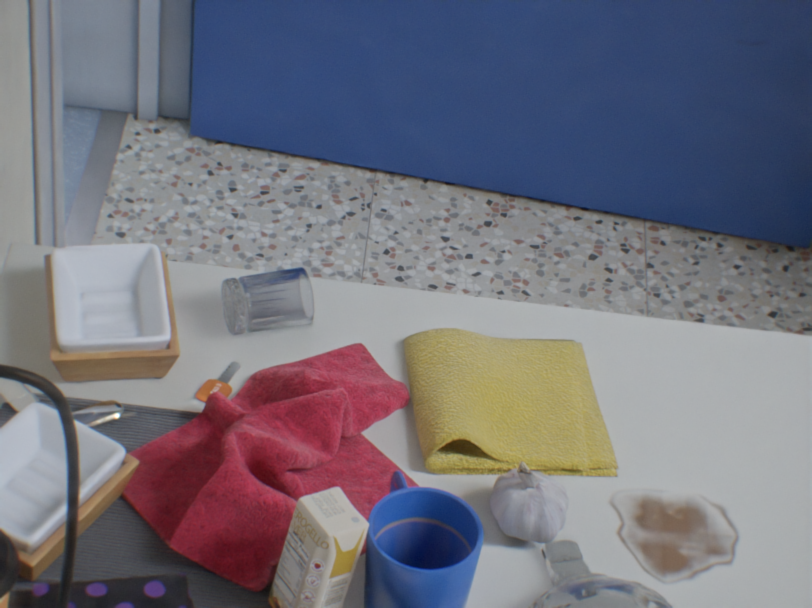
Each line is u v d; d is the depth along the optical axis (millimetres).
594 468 1570
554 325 1696
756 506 1563
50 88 1887
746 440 1616
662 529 1534
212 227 2913
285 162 3041
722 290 2919
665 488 1568
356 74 2927
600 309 2862
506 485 1494
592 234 2985
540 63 2863
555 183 2990
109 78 3054
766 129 2869
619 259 2948
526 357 1651
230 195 2970
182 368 1614
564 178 2982
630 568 1503
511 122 2935
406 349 1645
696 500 1561
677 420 1625
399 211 2981
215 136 3040
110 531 1475
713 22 2774
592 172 2966
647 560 1510
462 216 2987
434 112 2946
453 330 1649
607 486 1563
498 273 2899
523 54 2858
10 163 1774
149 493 1500
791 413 1644
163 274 1640
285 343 1647
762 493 1574
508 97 2908
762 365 1684
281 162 3040
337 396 1529
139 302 1632
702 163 2924
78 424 1482
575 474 1567
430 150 2990
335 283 1708
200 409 1582
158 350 1573
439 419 1560
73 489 1140
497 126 2943
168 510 1487
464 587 1395
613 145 2930
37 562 1401
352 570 1393
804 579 1511
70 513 1155
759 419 1635
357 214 2966
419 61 2895
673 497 1561
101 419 1548
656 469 1582
